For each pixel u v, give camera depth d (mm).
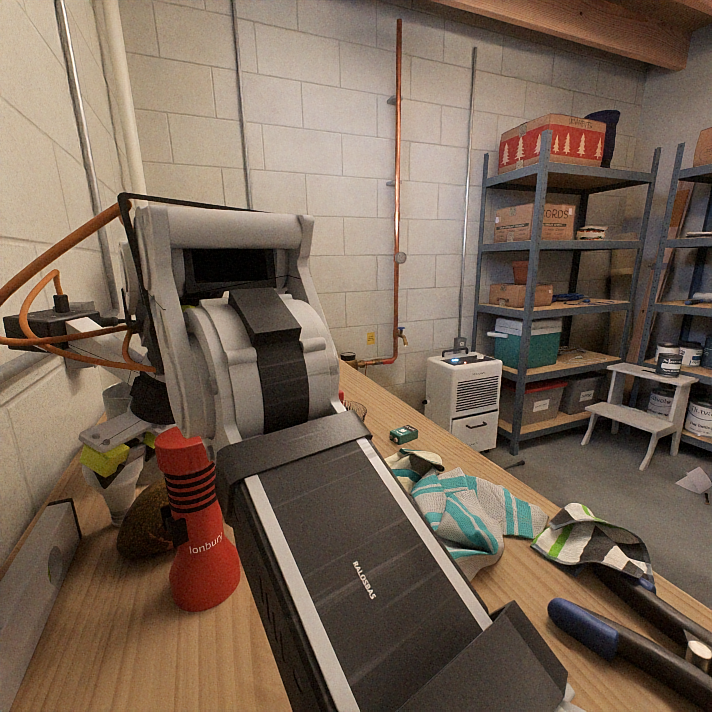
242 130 1694
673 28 2243
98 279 912
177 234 159
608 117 2138
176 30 1531
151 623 314
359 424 170
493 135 2210
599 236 2345
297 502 134
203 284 189
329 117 1836
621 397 2443
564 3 1922
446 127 2084
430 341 2381
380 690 99
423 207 2144
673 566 1426
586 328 2924
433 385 2189
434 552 133
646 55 2212
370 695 98
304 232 192
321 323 180
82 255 811
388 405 782
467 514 393
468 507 418
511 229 2127
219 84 1631
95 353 365
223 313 162
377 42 1841
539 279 2615
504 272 2481
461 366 2022
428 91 1997
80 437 313
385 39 1852
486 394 2127
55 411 584
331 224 1963
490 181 2176
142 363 359
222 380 146
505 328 2280
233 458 139
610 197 2695
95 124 1072
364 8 1783
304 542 124
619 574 328
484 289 2450
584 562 346
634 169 2692
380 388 888
